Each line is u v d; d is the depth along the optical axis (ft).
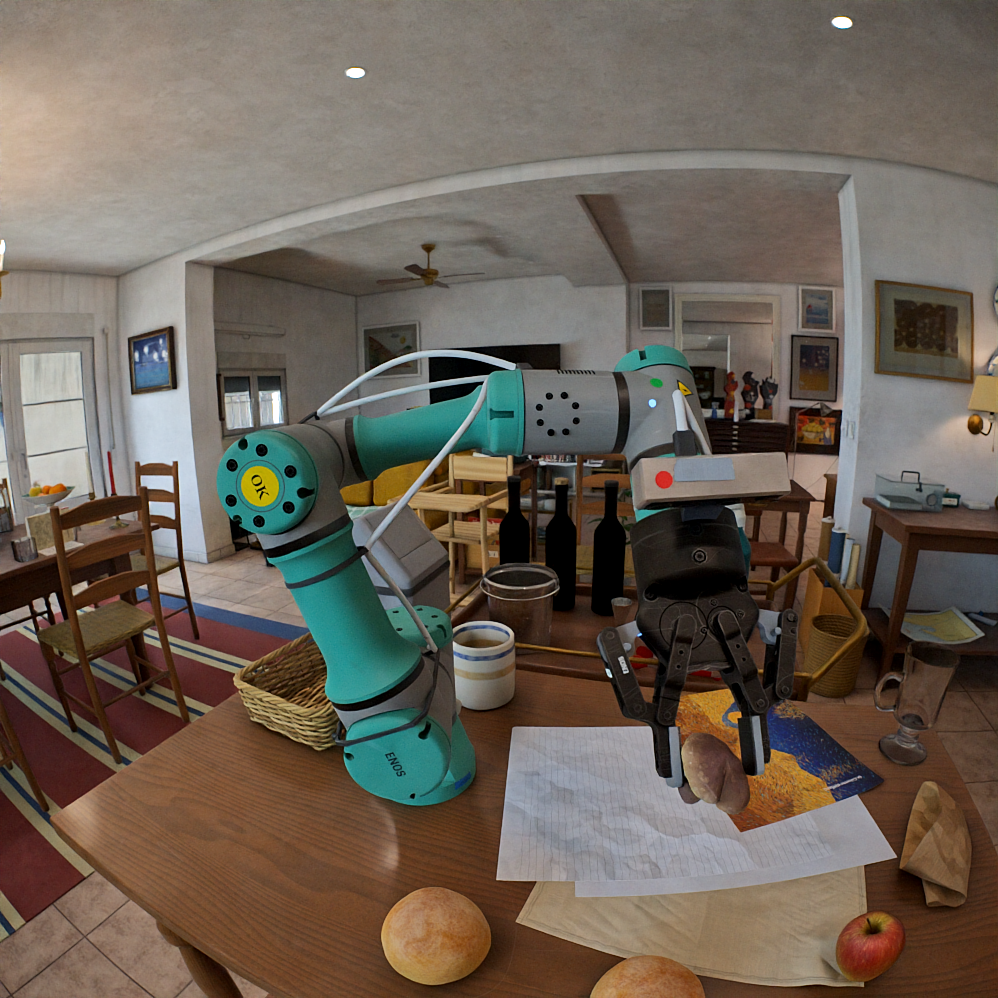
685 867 1.432
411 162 7.921
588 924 1.260
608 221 12.704
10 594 4.836
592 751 2.072
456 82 5.443
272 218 9.996
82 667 4.820
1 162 4.421
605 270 17.346
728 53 4.354
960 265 6.053
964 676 6.314
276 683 2.443
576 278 18.793
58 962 2.365
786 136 6.145
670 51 4.521
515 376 1.190
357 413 24.669
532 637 3.385
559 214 11.536
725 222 12.002
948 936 0.880
